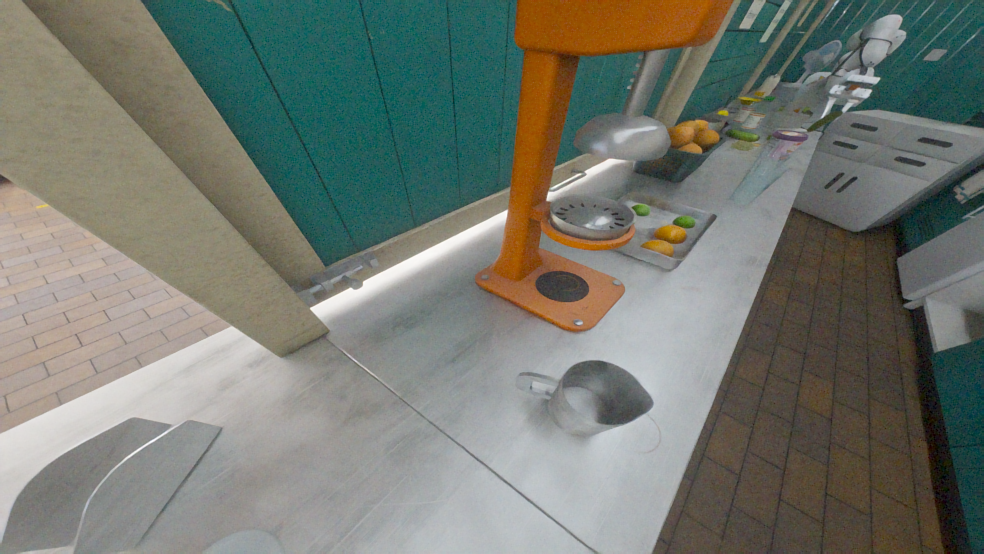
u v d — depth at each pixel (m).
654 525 0.320
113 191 0.226
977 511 0.925
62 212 0.215
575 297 0.556
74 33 0.202
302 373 0.438
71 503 0.289
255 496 0.326
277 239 0.387
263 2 0.264
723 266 0.671
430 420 0.395
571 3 0.258
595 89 0.753
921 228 2.142
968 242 1.672
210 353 0.457
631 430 0.394
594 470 0.357
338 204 0.434
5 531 0.250
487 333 0.505
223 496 0.325
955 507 1.021
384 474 0.346
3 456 0.346
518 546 0.303
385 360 0.459
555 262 0.636
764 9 1.308
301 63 0.308
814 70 2.920
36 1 0.187
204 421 0.383
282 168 0.354
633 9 0.238
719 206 0.894
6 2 0.158
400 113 0.419
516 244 0.527
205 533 0.302
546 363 0.466
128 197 0.234
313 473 0.344
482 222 0.775
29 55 0.171
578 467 0.359
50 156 0.197
